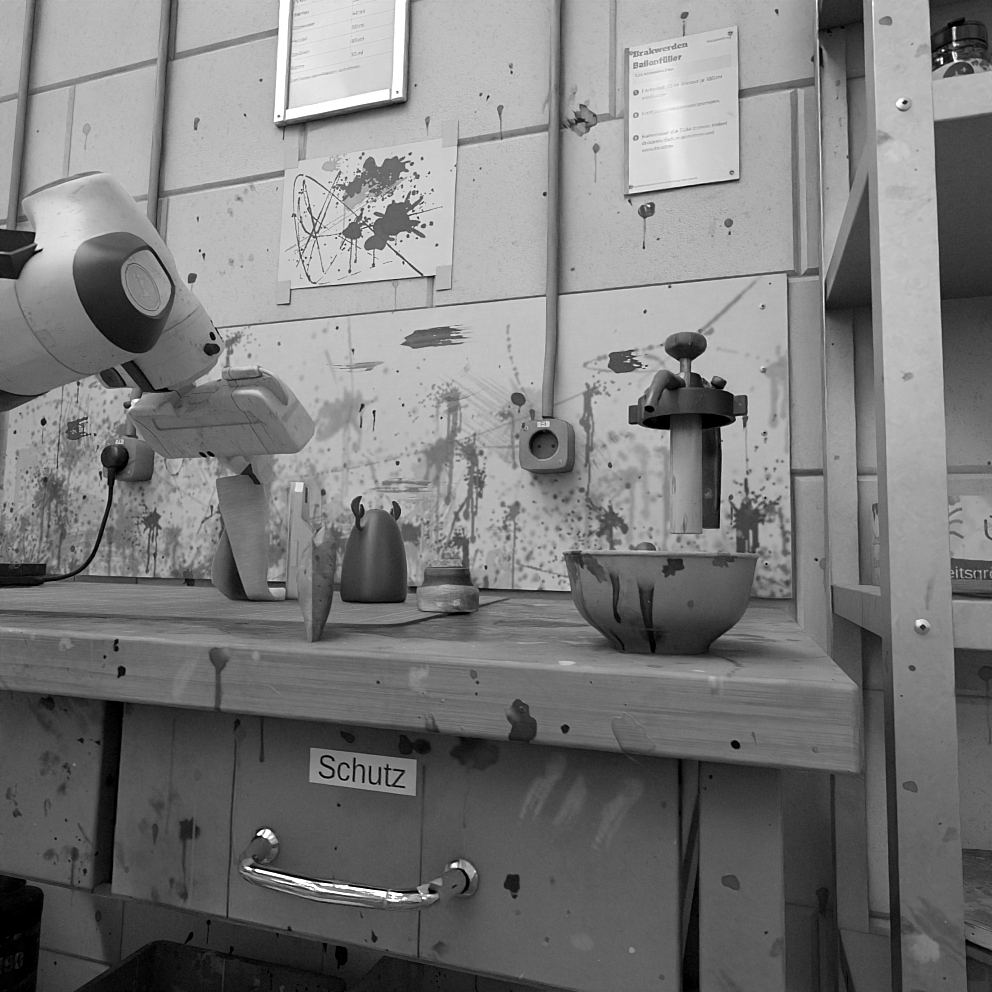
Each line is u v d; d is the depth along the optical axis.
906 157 0.502
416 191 1.081
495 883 0.394
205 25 1.245
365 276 1.094
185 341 0.649
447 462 1.018
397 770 0.417
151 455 1.176
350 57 1.135
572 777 0.386
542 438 0.952
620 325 0.959
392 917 0.410
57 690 0.448
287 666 0.399
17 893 1.020
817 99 0.877
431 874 0.405
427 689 0.372
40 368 0.547
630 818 0.375
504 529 0.982
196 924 1.081
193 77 1.243
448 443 1.020
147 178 1.254
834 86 0.896
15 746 0.509
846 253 0.714
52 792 0.495
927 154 0.498
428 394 1.037
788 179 0.915
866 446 0.857
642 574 0.380
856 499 0.844
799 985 0.826
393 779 0.417
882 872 0.811
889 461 0.487
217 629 0.480
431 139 1.083
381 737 0.423
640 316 0.951
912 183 0.499
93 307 0.523
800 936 0.830
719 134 0.944
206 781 0.457
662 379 0.652
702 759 0.328
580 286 0.988
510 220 1.030
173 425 0.741
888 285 0.497
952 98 0.500
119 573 1.181
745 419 0.897
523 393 0.992
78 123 1.319
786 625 0.606
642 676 0.339
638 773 0.376
